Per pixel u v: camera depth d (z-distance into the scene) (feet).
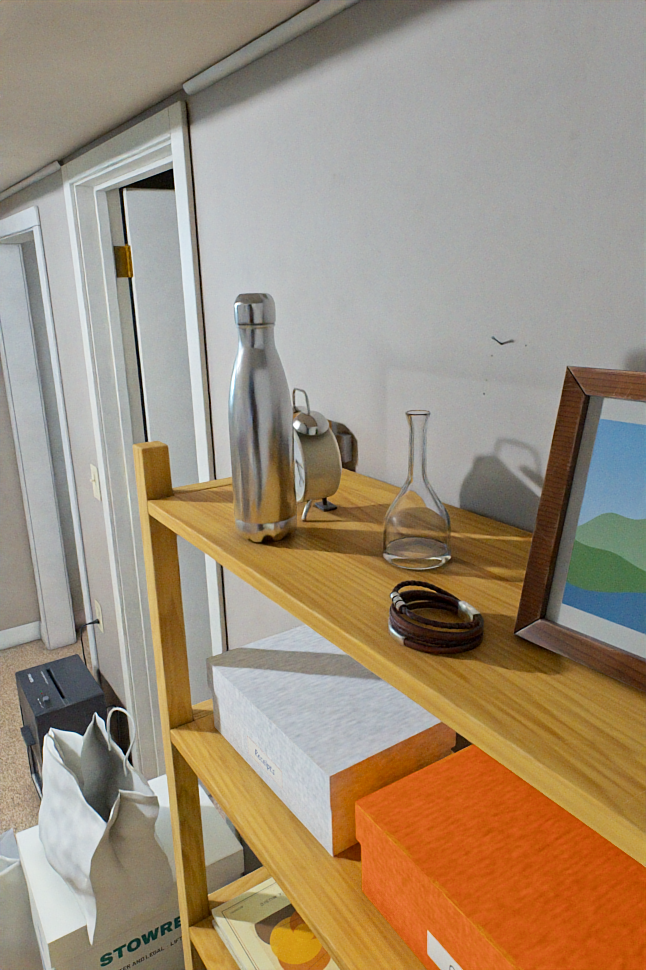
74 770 5.073
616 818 1.230
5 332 10.772
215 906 3.853
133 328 7.114
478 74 2.480
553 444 1.756
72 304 7.298
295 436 2.690
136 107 4.790
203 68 3.963
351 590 2.137
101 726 5.150
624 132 2.078
